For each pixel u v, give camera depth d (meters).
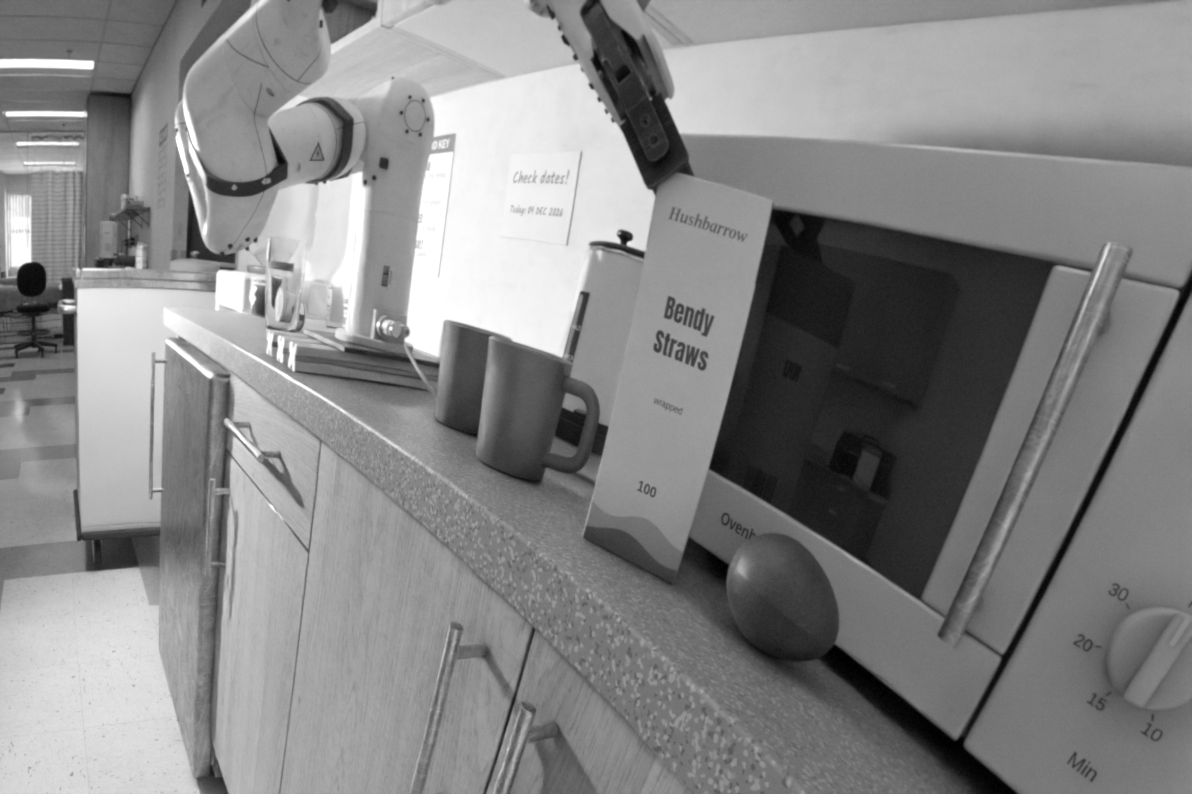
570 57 0.722
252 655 1.086
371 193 0.697
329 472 0.717
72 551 2.594
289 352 0.797
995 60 0.241
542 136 0.854
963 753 0.224
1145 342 0.101
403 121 0.632
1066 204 0.118
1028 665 0.163
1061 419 0.127
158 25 3.846
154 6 3.498
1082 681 0.139
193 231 4.313
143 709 1.799
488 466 0.490
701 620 0.302
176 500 1.490
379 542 0.615
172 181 3.949
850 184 0.216
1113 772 0.127
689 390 0.295
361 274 0.752
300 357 0.746
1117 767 0.125
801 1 0.359
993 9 0.225
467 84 0.986
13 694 1.799
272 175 0.516
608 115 0.710
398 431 0.541
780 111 0.457
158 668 1.965
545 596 0.342
